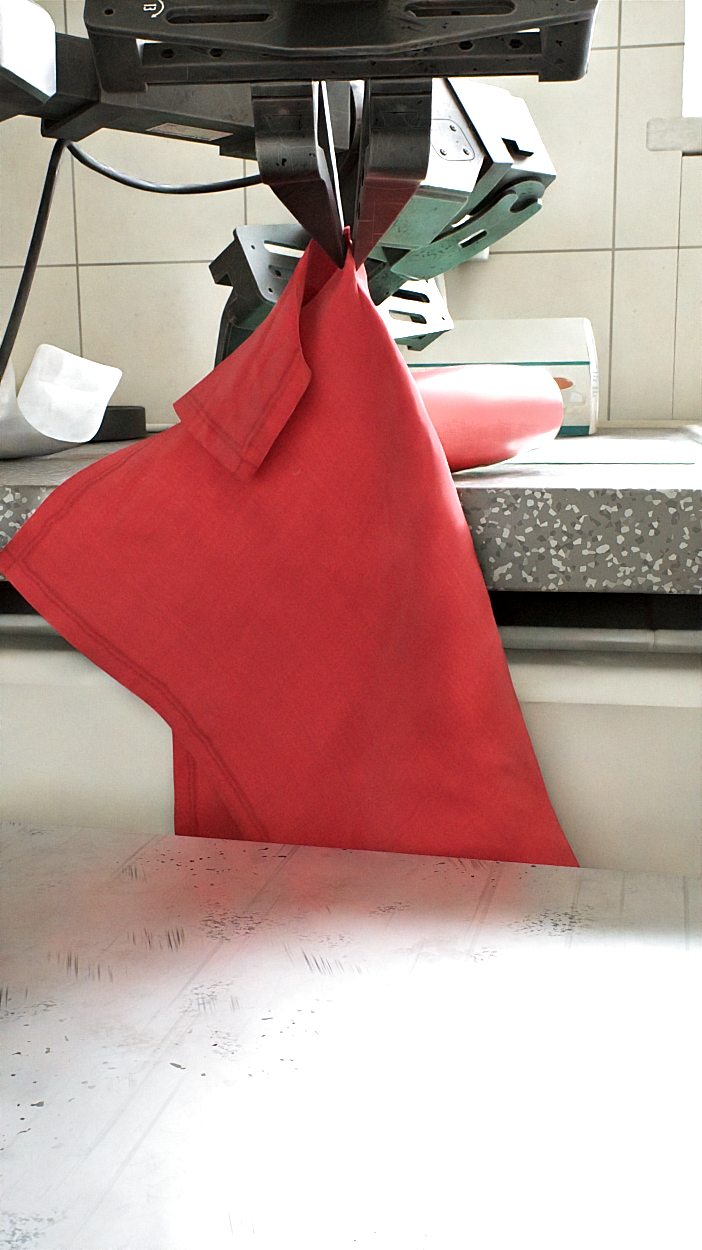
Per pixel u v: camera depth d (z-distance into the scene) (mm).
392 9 373
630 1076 299
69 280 1105
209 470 481
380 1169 265
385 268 636
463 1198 255
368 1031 322
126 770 521
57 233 1100
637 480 489
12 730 527
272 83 392
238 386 471
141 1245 242
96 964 360
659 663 491
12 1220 250
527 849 453
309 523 474
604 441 772
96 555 488
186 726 507
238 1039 318
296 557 478
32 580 495
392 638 464
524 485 471
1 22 400
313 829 479
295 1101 290
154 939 376
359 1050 312
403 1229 246
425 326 695
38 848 452
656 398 1033
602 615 571
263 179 413
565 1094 292
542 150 591
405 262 607
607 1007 333
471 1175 263
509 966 356
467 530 456
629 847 487
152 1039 319
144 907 400
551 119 1009
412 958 362
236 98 488
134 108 461
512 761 452
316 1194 257
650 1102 289
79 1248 242
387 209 439
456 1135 277
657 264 1014
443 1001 337
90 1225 248
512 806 449
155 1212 252
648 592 461
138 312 1099
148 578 488
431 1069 303
